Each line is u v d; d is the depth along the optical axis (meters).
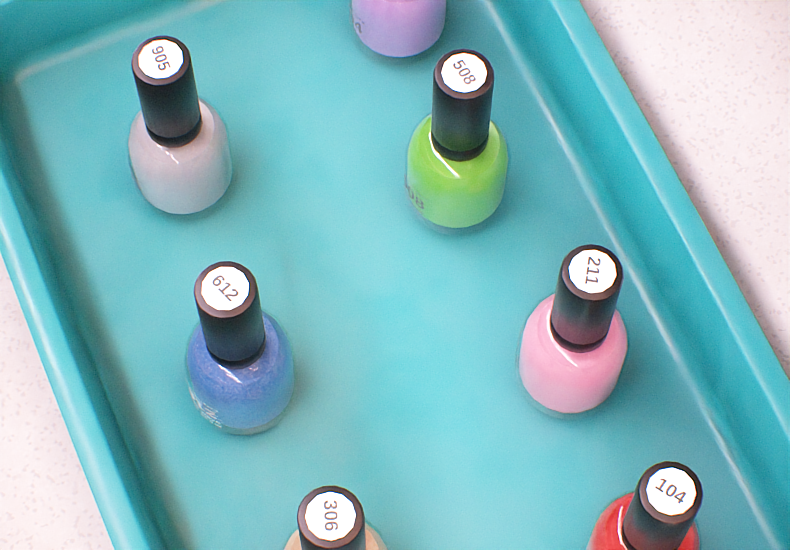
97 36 0.612
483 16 0.619
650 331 0.574
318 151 0.598
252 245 0.584
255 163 0.596
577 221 0.589
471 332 0.573
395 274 0.581
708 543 0.547
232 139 0.599
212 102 0.605
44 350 0.535
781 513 0.543
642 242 0.576
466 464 0.556
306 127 0.601
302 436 0.559
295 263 0.582
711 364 0.557
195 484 0.552
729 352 0.544
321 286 0.579
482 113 0.530
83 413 0.527
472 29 0.617
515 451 0.558
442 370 0.568
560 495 0.552
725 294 0.544
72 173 0.594
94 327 0.572
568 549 0.545
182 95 0.529
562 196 0.592
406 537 0.546
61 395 0.529
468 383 0.566
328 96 0.606
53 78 0.608
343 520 0.468
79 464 0.557
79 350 0.549
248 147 0.598
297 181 0.593
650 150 0.563
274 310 0.575
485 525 0.548
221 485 0.552
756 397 0.537
